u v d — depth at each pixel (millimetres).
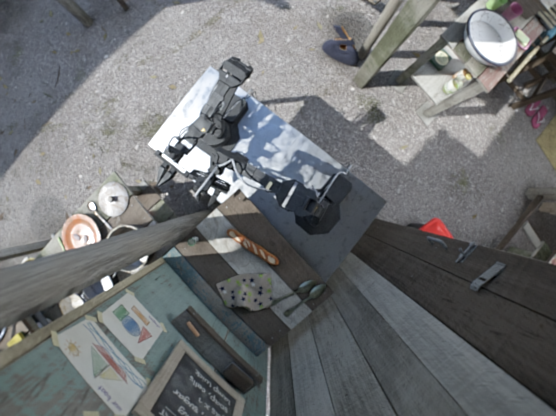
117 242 828
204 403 764
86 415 478
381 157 2209
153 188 2016
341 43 1991
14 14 2241
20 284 429
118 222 1550
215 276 1356
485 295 733
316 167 1493
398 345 856
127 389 617
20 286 426
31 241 2195
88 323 680
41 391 446
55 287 512
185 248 1357
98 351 637
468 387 543
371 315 1127
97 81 2222
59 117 2218
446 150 2210
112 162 2209
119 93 2221
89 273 638
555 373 435
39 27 2237
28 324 1309
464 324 712
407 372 727
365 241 1876
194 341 1006
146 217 1551
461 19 1447
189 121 1498
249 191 1490
